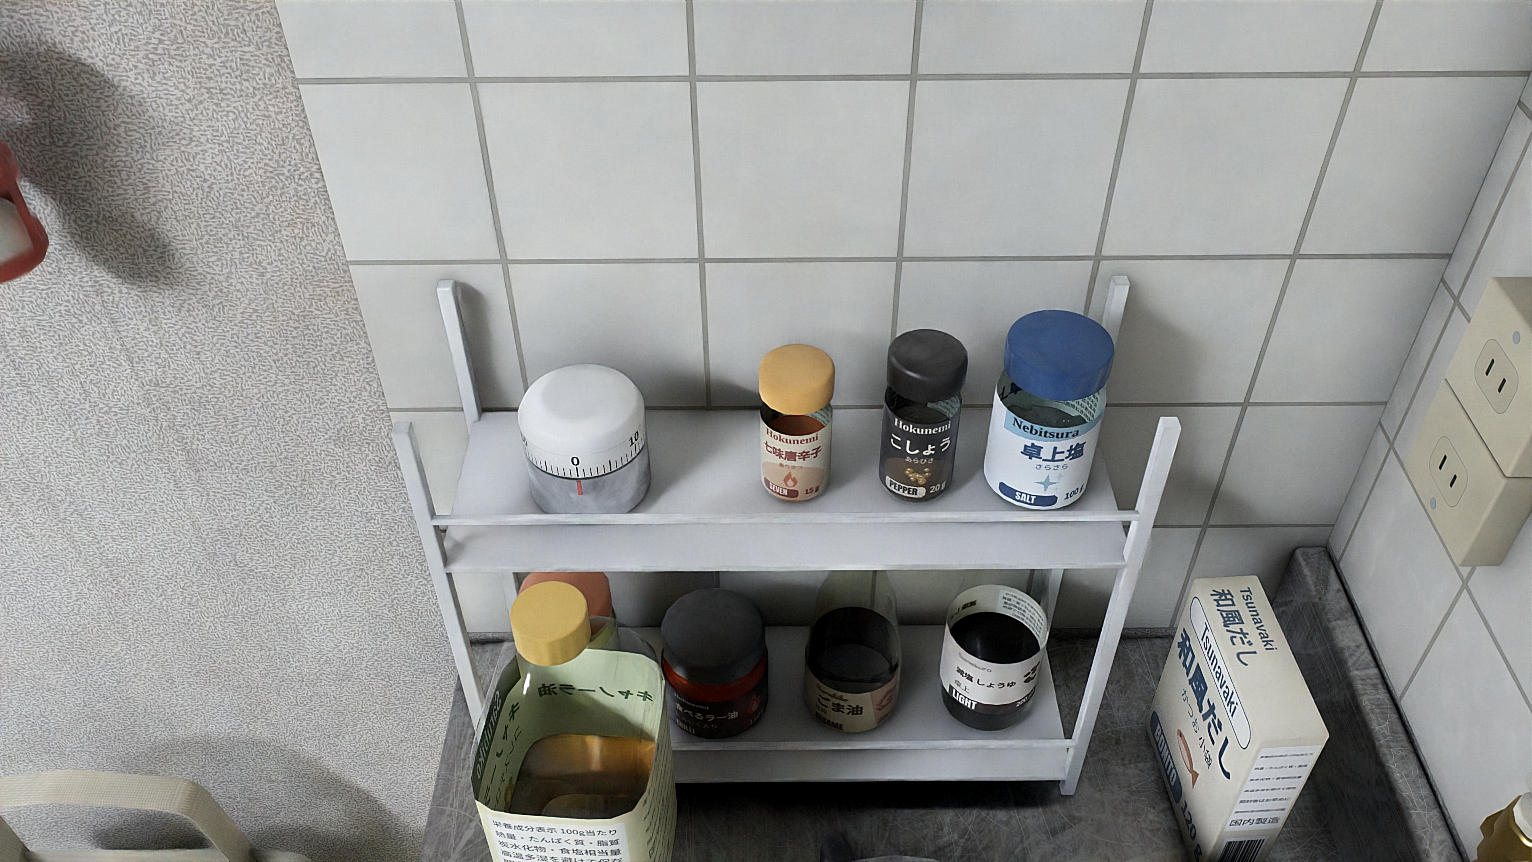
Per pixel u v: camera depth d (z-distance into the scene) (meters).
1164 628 0.847
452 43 0.564
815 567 0.621
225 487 0.754
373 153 0.601
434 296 0.658
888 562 0.621
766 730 0.773
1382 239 0.637
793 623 0.841
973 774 0.750
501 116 0.588
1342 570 0.768
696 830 0.746
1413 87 0.581
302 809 0.997
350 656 0.866
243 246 0.638
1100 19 0.558
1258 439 0.730
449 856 0.735
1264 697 0.646
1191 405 0.712
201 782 0.970
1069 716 0.803
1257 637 0.674
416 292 0.656
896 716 0.780
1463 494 0.597
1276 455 0.738
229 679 0.882
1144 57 0.570
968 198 0.619
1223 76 0.576
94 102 0.584
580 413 0.610
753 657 0.732
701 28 0.560
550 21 0.557
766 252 0.640
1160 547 0.792
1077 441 0.609
